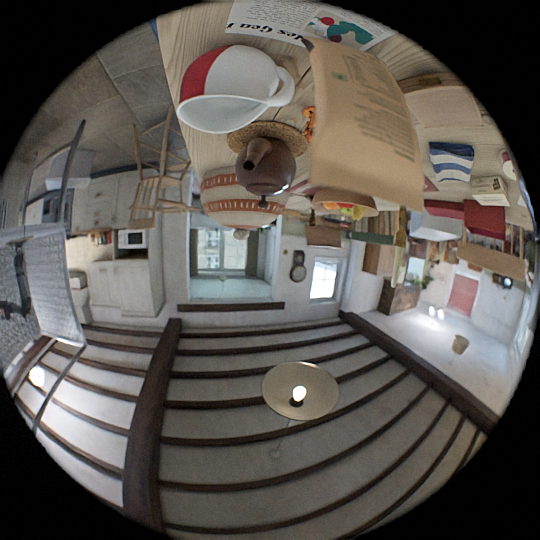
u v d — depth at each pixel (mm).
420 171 57
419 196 67
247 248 5092
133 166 1557
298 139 257
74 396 737
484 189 87
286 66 87
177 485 427
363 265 3421
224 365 2091
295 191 690
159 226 2230
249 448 976
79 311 1939
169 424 1062
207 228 4743
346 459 758
